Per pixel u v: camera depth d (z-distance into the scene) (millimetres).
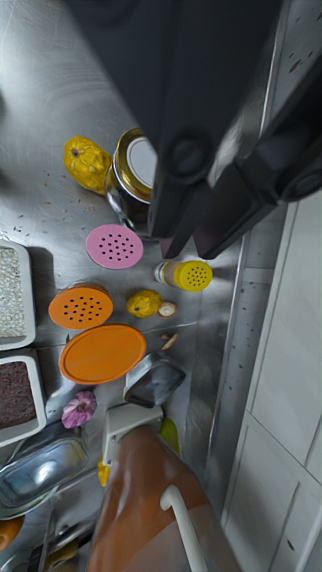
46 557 257
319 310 151
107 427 286
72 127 205
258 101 231
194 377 408
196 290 214
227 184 52
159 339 345
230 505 264
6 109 176
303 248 162
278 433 189
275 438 192
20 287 199
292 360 174
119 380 321
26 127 186
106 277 265
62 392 273
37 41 176
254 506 222
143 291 266
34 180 199
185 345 386
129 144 118
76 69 195
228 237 55
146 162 127
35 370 210
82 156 167
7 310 198
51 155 201
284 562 185
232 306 286
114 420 299
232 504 260
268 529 203
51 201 211
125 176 122
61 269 233
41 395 221
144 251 286
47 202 208
